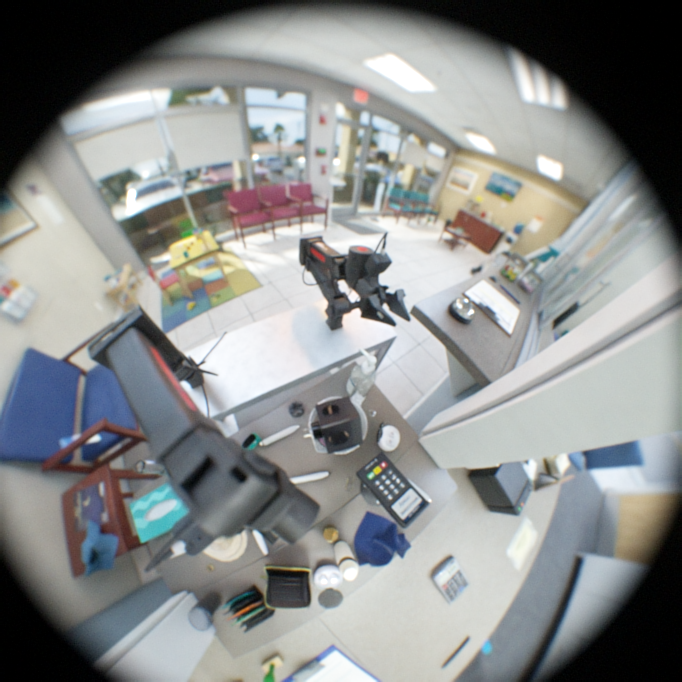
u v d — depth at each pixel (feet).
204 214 9.945
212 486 0.350
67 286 2.659
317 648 0.752
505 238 11.147
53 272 2.143
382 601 1.017
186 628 0.521
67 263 2.655
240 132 4.493
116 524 1.331
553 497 1.427
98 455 2.024
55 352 2.092
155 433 0.369
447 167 11.143
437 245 11.443
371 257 1.060
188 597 0.730
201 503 0.325
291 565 0.955
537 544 1.143
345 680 0.565
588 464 2.296
